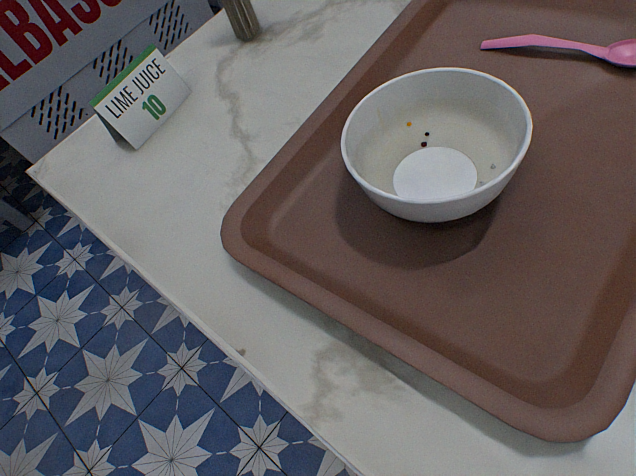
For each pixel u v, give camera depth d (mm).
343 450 256
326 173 371
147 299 1287
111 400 1140
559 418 220
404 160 344
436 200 257
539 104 355
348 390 273
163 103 466
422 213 273
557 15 406
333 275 316
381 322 271
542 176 319
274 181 359
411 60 422
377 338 263
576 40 383
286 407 277
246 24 498
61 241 1507
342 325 297
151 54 450
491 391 233
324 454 949
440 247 308
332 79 440
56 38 1436
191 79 500
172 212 394
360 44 459
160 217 394
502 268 289
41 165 480
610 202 296
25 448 1127
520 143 278
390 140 343
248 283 333
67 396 1178
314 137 377
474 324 274
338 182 362
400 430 254
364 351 284
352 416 264
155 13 1643
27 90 1440
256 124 431
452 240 309
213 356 1137
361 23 479
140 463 1035
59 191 448
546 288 275
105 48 1558
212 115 455
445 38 427
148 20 1635
